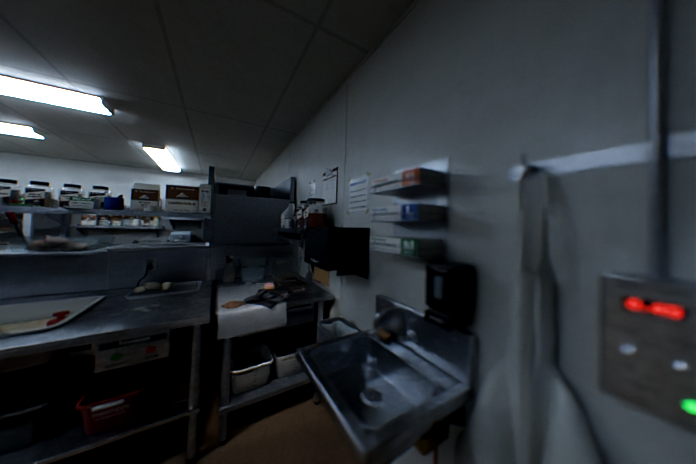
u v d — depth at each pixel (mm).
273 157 2969
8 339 778
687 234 358
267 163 3259
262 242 1968
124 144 2578
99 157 3108
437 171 718
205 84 1450
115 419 896
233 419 1234
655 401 341
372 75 1131
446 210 732
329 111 1563
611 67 435
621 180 418
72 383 995
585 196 459
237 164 3341
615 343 377
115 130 2194
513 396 541
